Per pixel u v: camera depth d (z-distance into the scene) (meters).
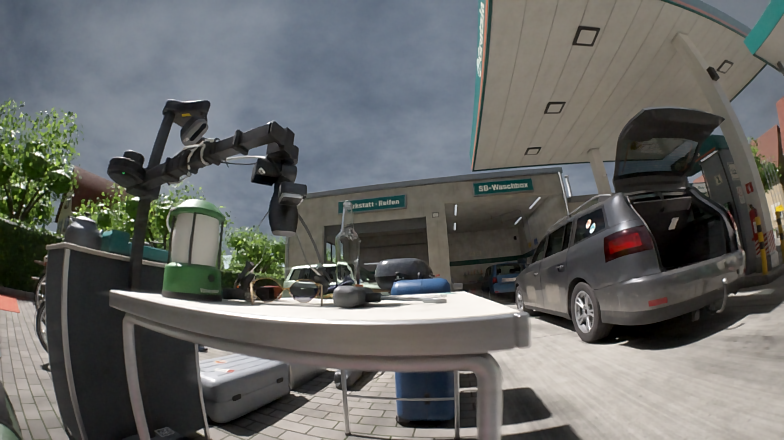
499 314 0.193
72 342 0.354
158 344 0.691
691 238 1.850
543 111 5.313
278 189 0.516
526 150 7.095
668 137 1.581
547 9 2.828
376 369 0.214
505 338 0.182
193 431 0.692
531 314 4.554
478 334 0.187
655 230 1.980
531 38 3.422
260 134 0.506
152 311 0.256
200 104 0.805
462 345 0.187
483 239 15.800
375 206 9.994
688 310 1.214
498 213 12.392
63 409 0.284
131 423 0.448
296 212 0.562
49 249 0.468
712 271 1.152
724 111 1.930
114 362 0.486
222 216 0.436
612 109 4.912
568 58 3.707
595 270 1.987
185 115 0.809
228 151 0.537
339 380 1.652
